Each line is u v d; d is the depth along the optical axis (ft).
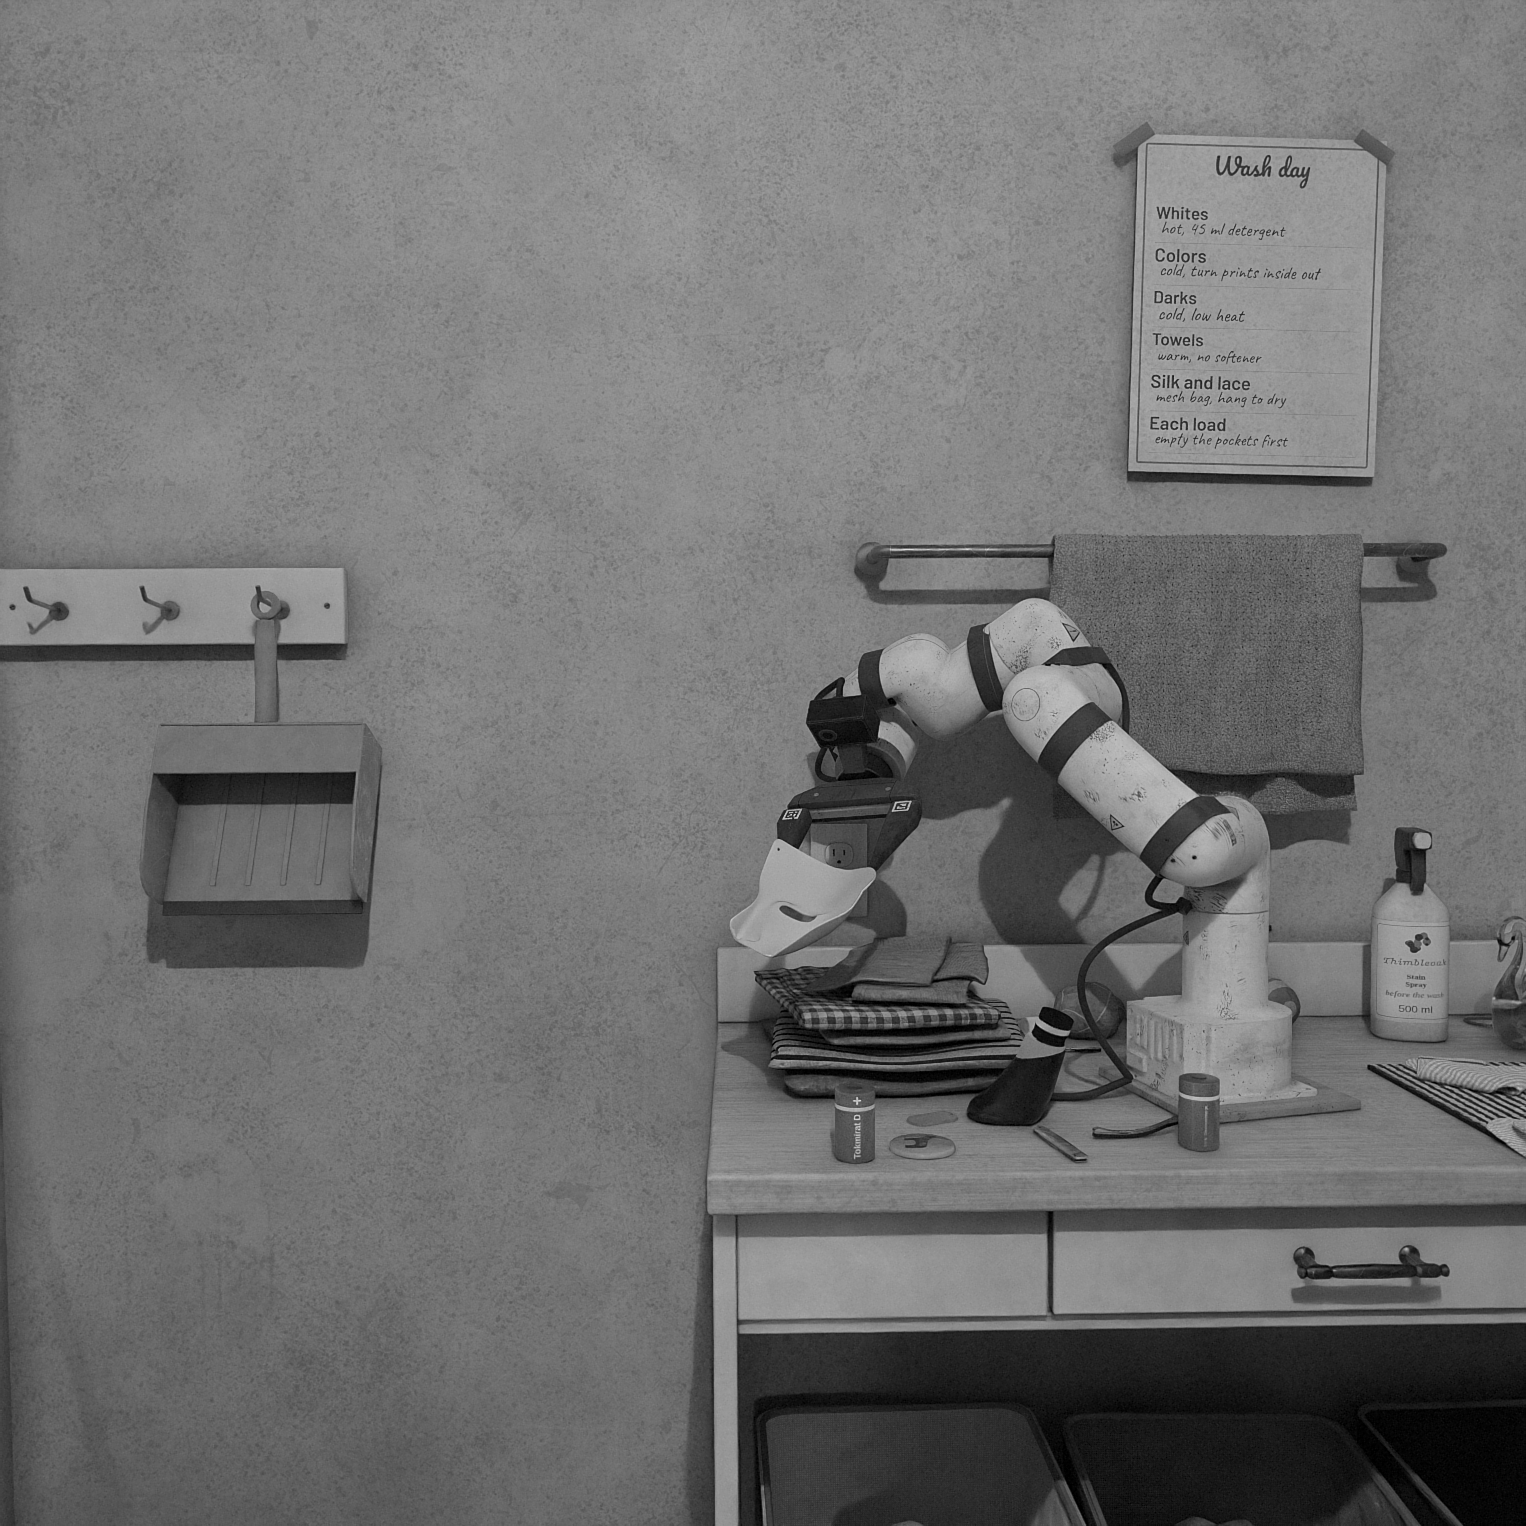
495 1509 5.564
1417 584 5.476
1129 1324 3.801
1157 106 5.378
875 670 4.830
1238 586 5.110
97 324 5.336
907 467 5.418
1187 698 5.108
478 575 5.404
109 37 5.291
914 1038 4.355
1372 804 5.510
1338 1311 3.811
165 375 5.349
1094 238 5.395
